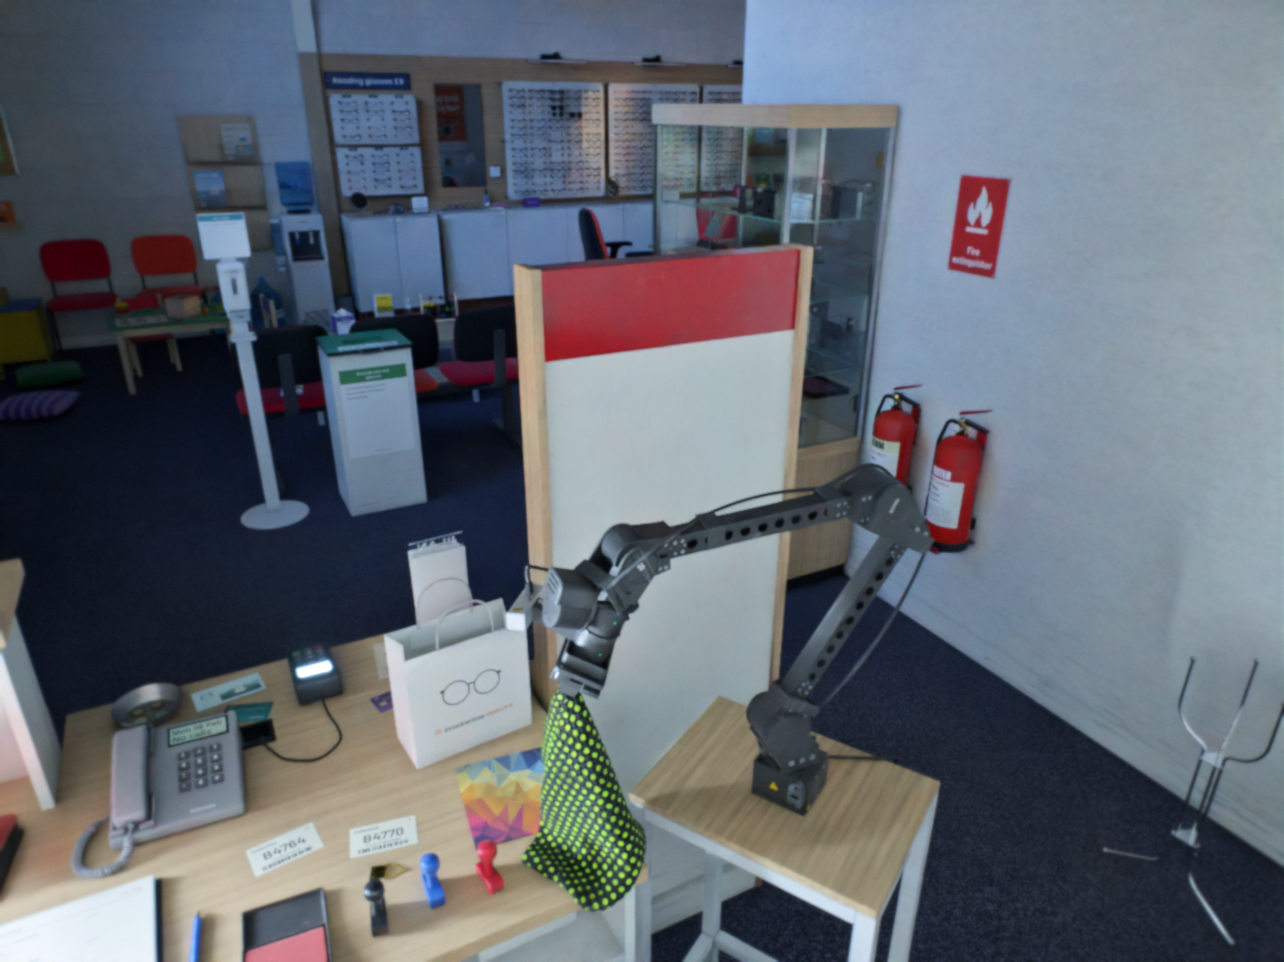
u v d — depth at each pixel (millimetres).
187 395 5833
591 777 1244
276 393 4363
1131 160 2251
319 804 1416
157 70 6572
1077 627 2664
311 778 1471
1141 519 2411
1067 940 2030
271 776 1475
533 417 1424
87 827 1351
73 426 5261
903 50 2848
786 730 1331
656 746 1832
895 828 1362
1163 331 2259
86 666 3009
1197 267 2155
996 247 2665
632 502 1575
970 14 2598
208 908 1232
